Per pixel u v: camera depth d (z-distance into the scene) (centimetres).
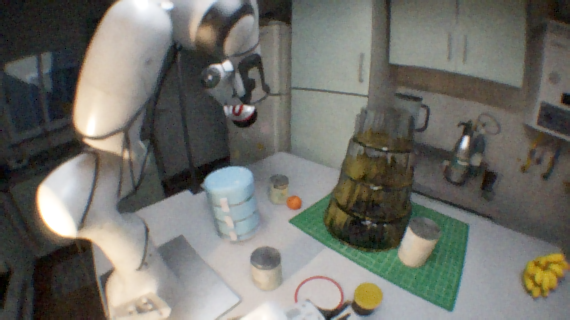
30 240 87.5
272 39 109.4
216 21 20.7
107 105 18.0
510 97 78.8
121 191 28.4
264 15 191.6
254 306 41.8
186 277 46.3
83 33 106.2
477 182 87.1
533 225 78.4
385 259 54.1
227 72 55.1
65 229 17.1
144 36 16.7
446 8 68.6
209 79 55.7
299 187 93.9
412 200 82.2
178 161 246.9
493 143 94.5
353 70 94.5
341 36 92.0
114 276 32.2
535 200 76.6
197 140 260.9
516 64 54.4
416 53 88.9
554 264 26.2
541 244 41.7
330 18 91.8
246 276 50.2
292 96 125.1
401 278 46.9
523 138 78.2
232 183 56.3
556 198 63.9
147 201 184.3
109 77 16.4
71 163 20.5
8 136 82.2
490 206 66.5
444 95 110.2
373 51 86.7
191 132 251.0
